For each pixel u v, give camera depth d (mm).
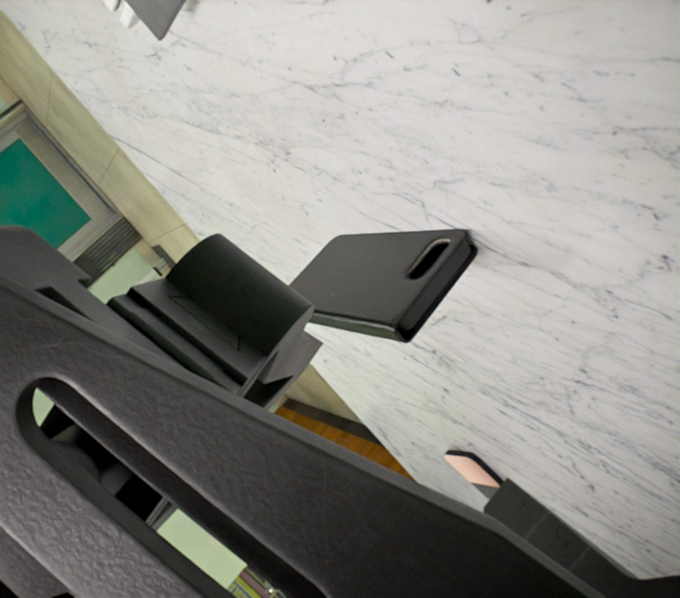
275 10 375
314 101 413
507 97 291
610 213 292
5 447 51
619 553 558
